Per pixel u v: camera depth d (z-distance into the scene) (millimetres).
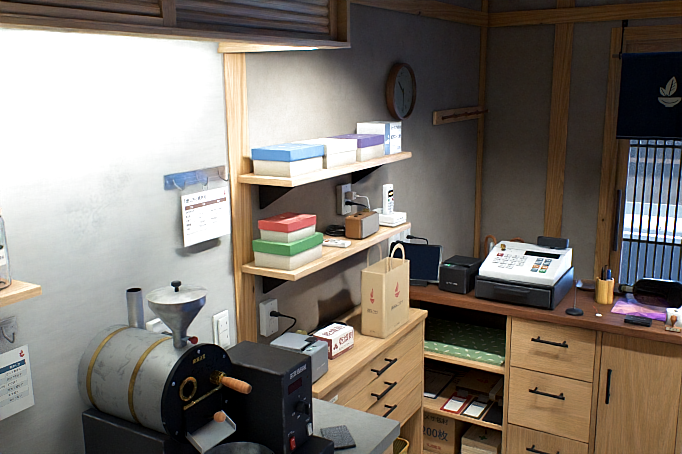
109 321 1741
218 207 2014
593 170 3858
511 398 2781
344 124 2682
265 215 2282
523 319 2688
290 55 2317
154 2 1200
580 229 3959
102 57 1642
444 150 3635
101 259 1699
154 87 1796
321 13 1711
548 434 2727
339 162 2313
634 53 3559
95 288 1692
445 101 3578
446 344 3037
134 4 1157
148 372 1476
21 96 1468
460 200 3929
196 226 1938
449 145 3691
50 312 1585
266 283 2294
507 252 2883
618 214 3806
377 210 2772
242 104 2108
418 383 2869
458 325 3268
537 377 2705
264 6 1511
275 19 1552
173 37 1278
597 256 3932
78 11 1056
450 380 3277
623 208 3838
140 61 1746
